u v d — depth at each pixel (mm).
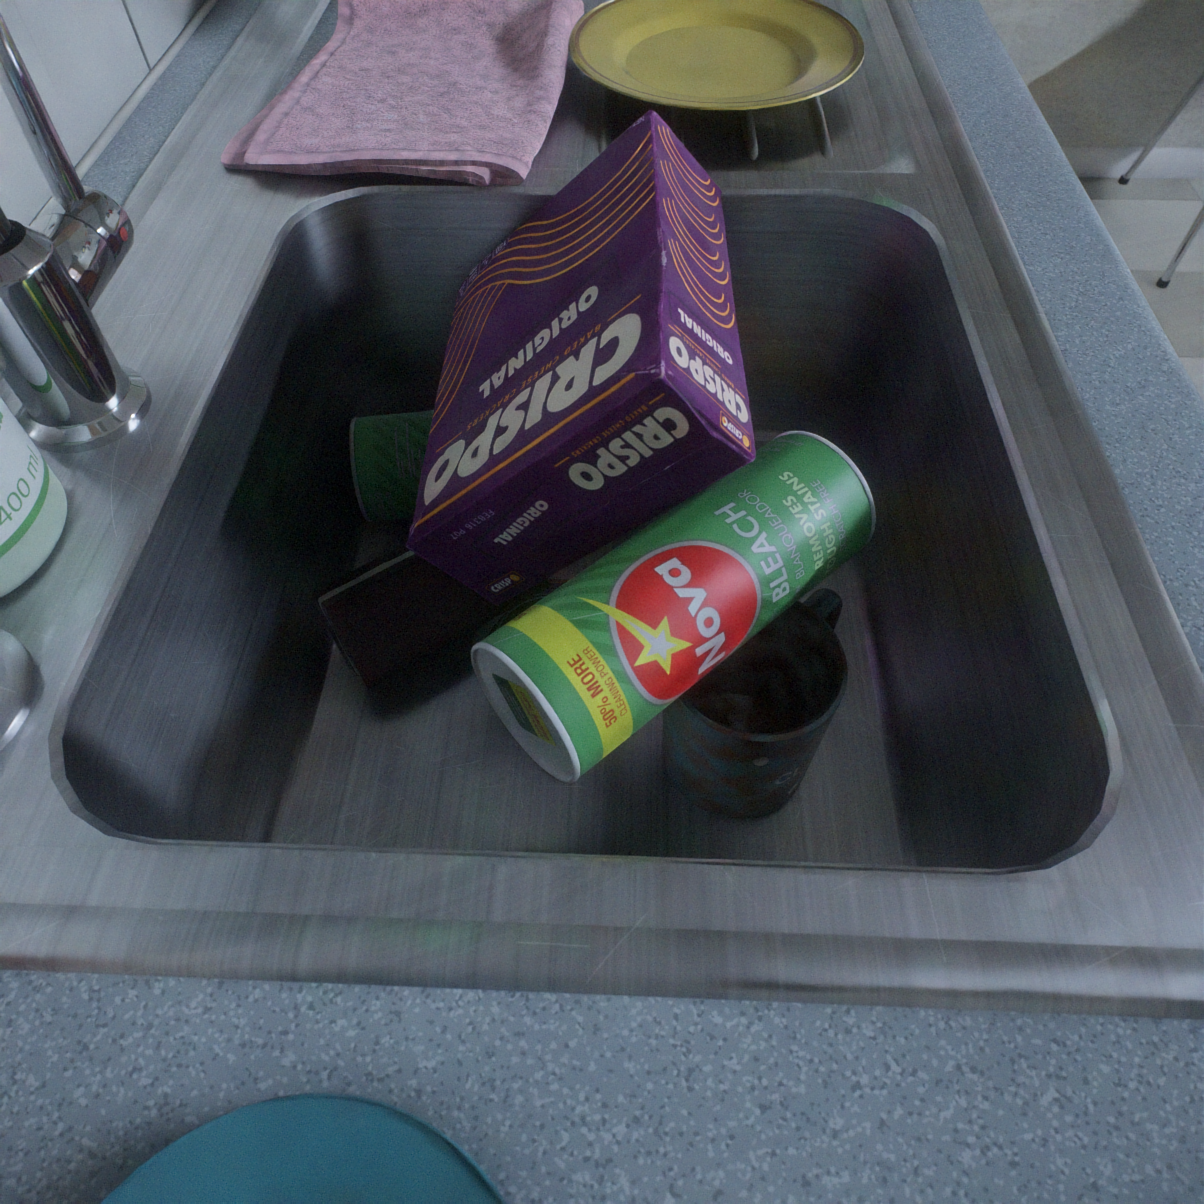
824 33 596
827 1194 215
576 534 404
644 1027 238
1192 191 2179
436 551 417
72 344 347
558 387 376
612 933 250
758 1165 219
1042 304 430
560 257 441
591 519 395
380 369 580
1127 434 374
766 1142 222
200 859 265
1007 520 366
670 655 337
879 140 538
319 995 244
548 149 536
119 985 246
